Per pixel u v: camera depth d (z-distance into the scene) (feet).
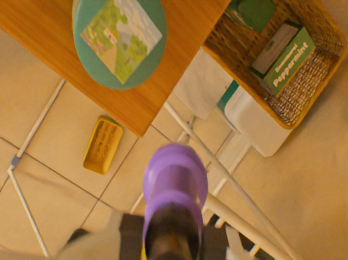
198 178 0.725
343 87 4.117
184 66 1.443
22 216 4.658
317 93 2.779
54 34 1.251
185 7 1.358
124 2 1.013
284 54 2.726
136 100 1.432
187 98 3.850
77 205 4.848
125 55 1.068
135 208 5.075
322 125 4.119
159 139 4.870
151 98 1.448
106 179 4.841
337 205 3.554
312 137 4.158
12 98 4.097
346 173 3.626
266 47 2.914
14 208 4.585
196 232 0.463
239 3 2.244
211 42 2.787
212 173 5.239
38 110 4.235
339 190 3.607
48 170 4.542
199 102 3.912
